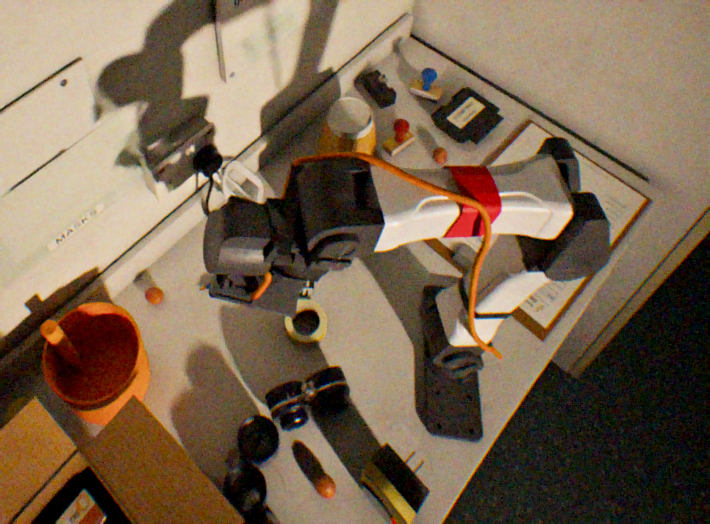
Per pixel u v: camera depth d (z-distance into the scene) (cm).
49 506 78.0
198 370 96.5
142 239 104.7
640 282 128.0
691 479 159.8
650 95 104.9
